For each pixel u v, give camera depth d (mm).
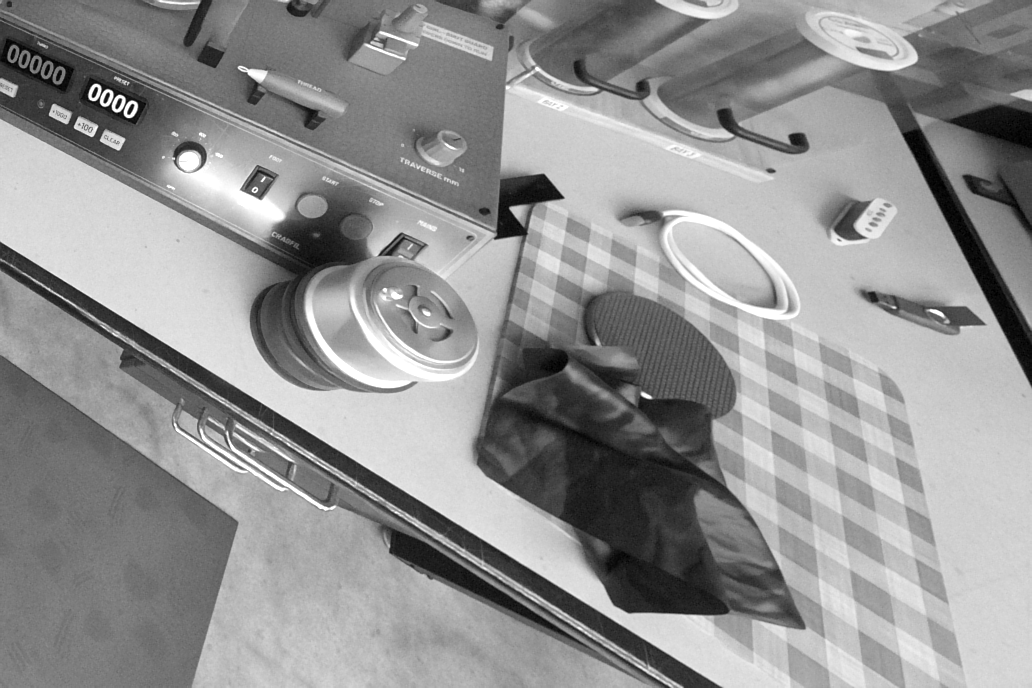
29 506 893
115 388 1008
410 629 807
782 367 325
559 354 294
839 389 317
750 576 230
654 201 400
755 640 250
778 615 223
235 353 331
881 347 336
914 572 266
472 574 691
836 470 292
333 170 311
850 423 306
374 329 233
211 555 855
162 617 810
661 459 262
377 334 232
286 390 318
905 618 255
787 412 310
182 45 367
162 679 769
